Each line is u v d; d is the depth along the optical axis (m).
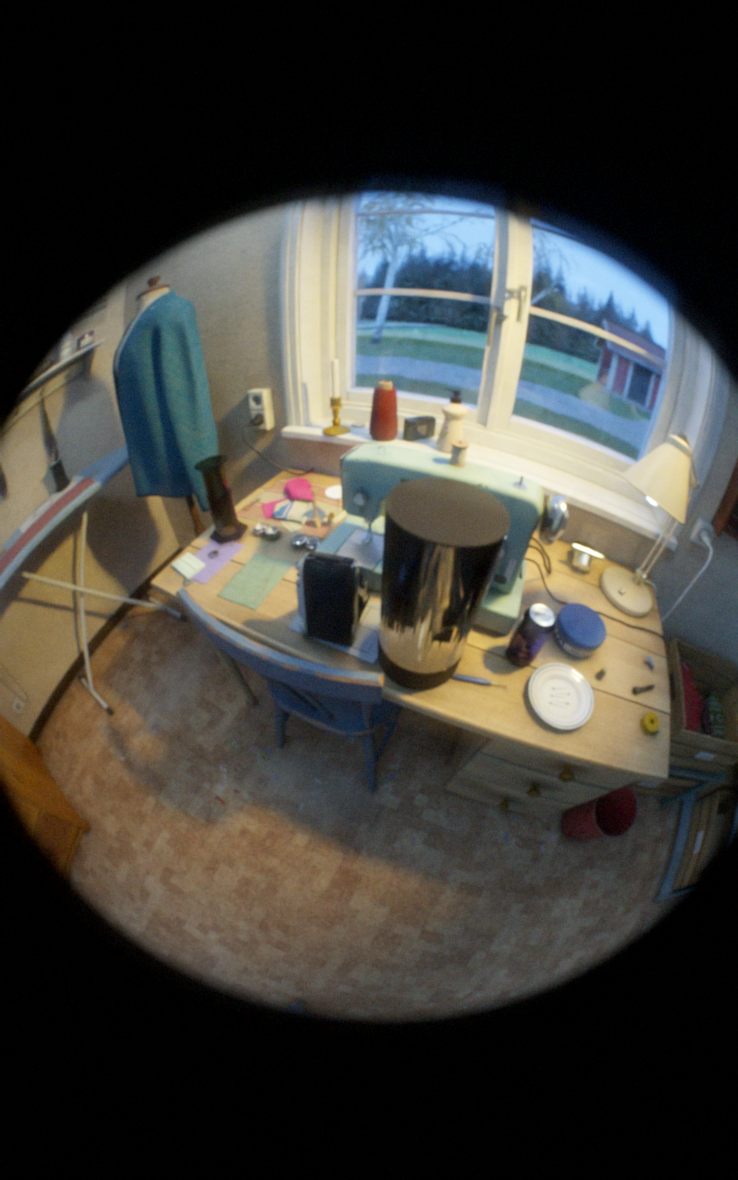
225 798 1.026
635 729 0.499
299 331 0.709
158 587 0.702
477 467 0.530
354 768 1.149
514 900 0.791
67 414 0.773
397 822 1.019
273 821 0.992
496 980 0.526
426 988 0.536
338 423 0.888
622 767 0.453
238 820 0.977
